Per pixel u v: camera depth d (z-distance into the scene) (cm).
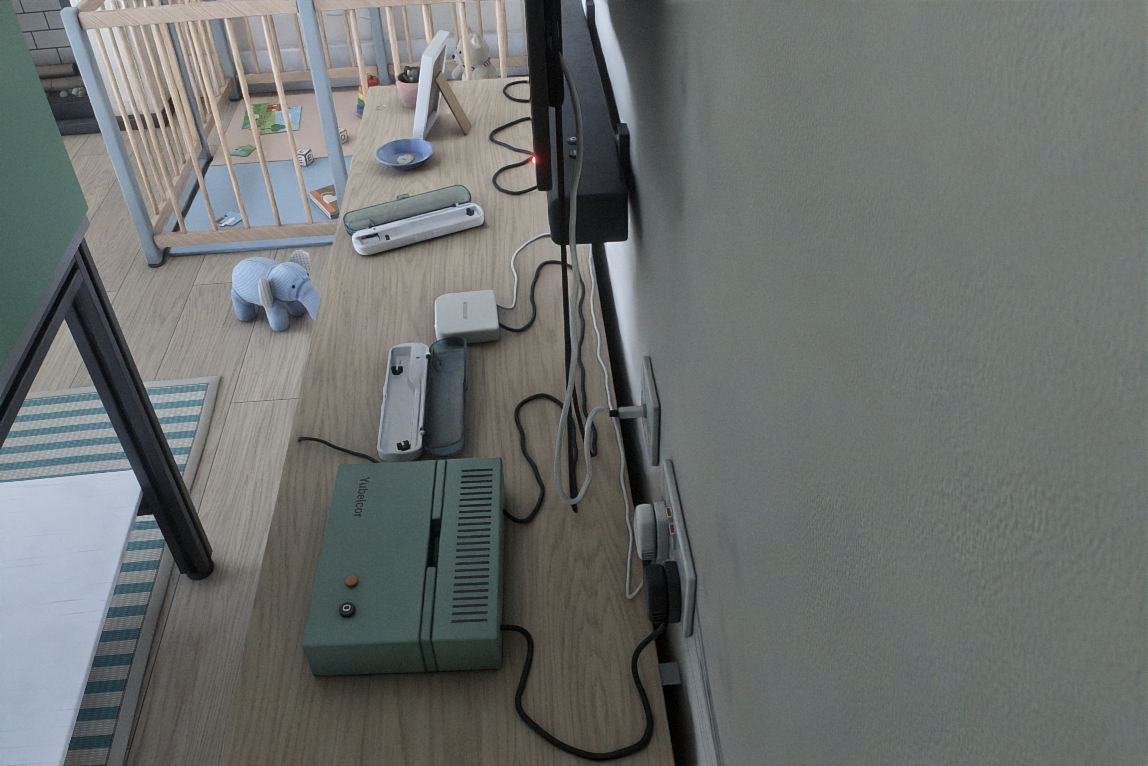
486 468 109.8
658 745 89.3
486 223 162.6
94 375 138.6
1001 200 24.5
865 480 36.8
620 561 106.2
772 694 55.4
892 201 32.0
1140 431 19.3
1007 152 24.0
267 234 246.7
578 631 99.4
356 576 98.4
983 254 25.7
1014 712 25.6
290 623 101.2
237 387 210.2
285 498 115.2
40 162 114.8
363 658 93.7
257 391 208.9
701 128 65.2
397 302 145.7
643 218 101.6
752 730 61.9
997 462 25.8
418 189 172.6
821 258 40.4
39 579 140.1
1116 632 20.6
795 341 45.4
